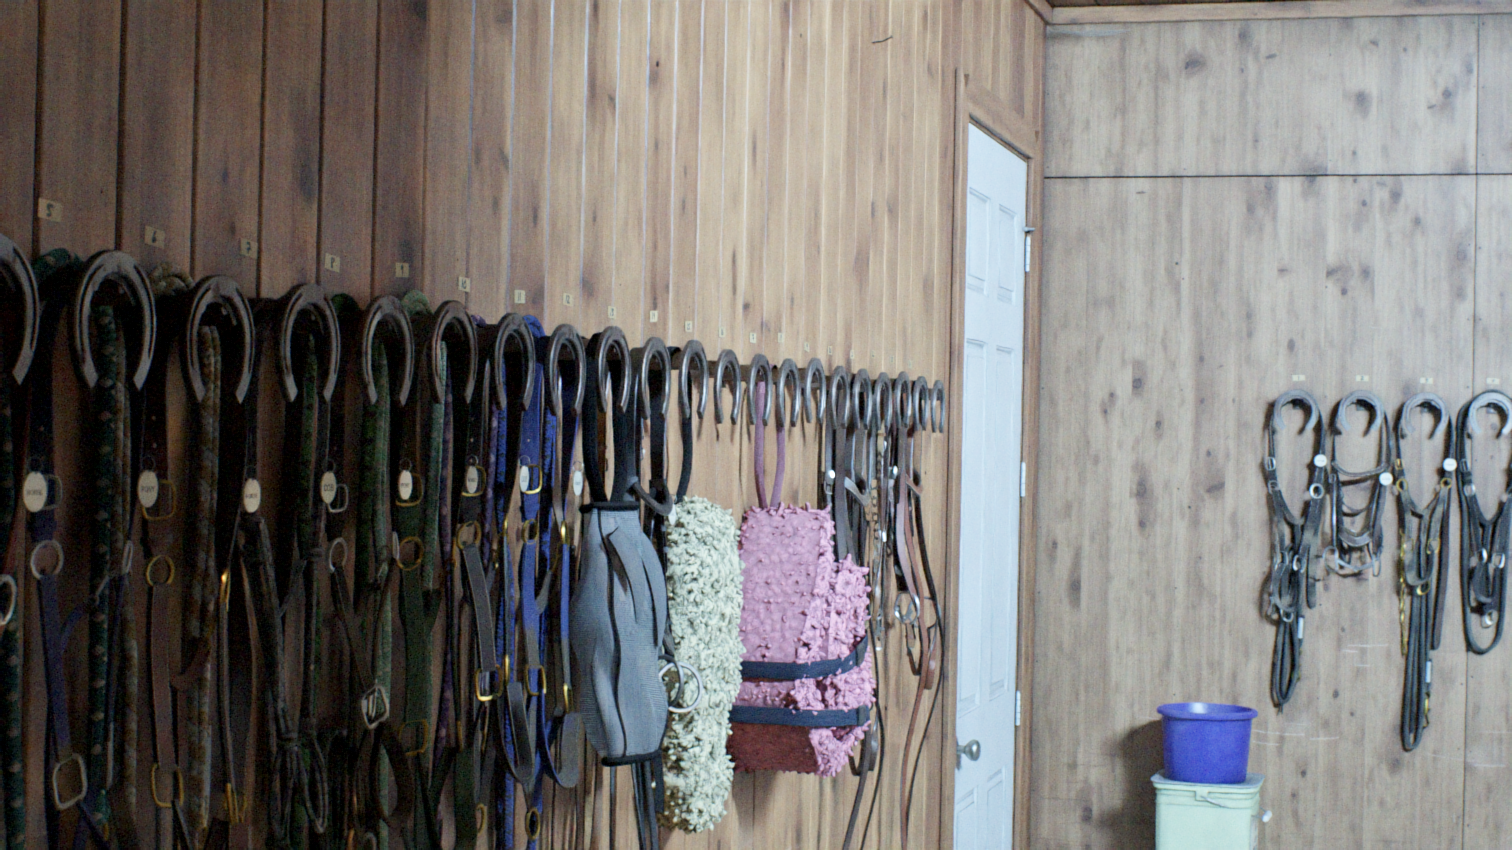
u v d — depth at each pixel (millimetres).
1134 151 6787
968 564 5878
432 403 2691
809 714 3784
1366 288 6601
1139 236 6781
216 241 2237
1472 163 6524
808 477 4359
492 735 2834
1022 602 6568
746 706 3809
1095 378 6812
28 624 1948
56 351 1978
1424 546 6508
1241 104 6704
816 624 3808
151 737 2137
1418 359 6560
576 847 3078
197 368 2068
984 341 6020
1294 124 6662
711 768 3450
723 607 3435
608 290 3294
